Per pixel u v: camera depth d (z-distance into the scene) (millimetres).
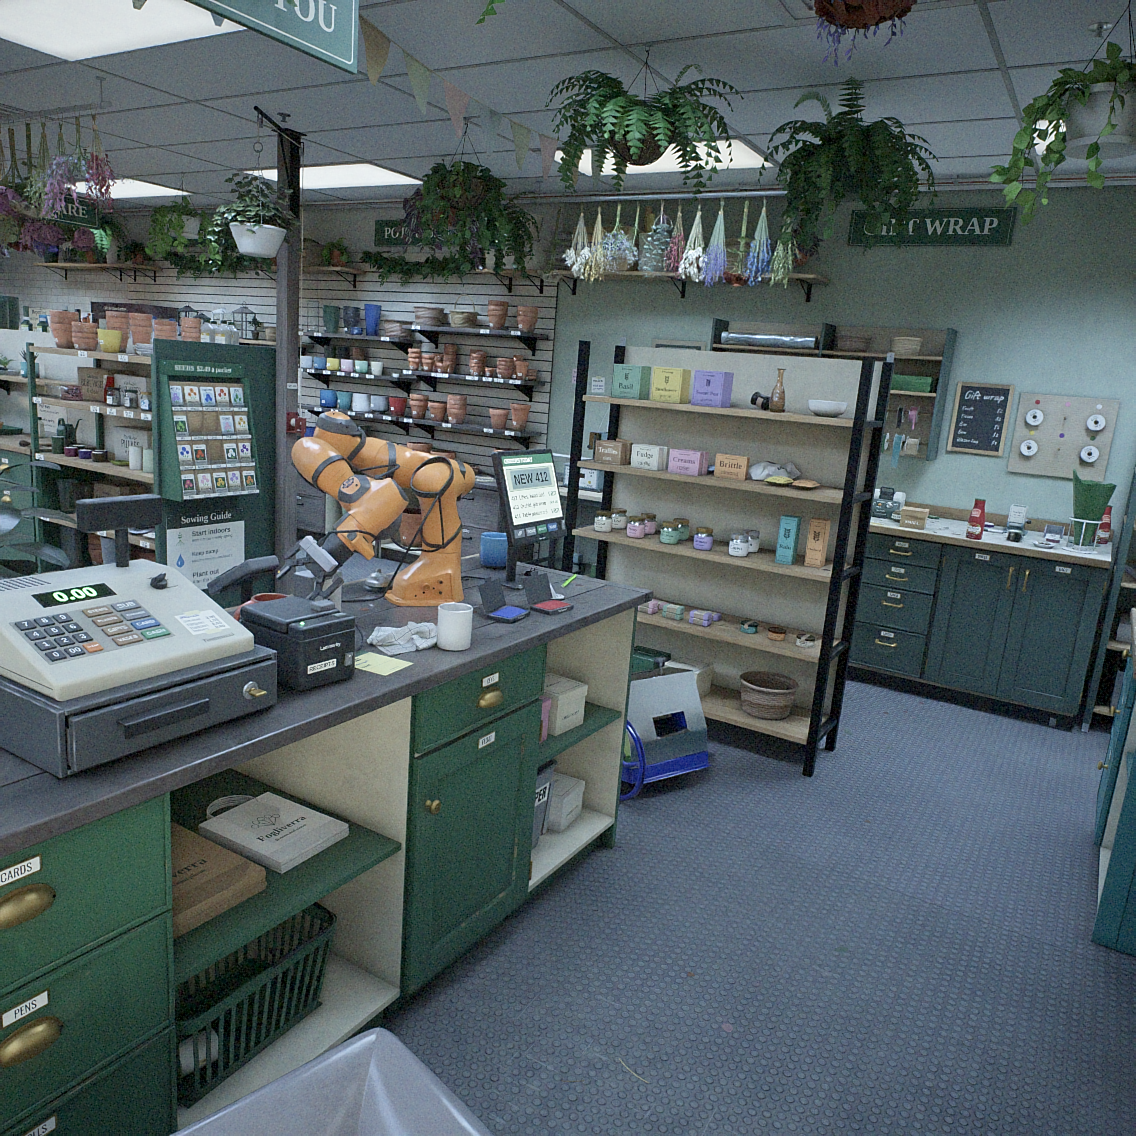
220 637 1604
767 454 3994
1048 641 4464
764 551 3992
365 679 1858
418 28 3218
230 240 6847
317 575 2037
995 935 2717
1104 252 4695
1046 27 2782
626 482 4386
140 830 1393
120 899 1385
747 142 4353
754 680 4068
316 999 2014
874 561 4842
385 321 6975
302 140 5087
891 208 3278
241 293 8134
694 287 5899
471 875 2257
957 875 3044
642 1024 2225
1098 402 4793
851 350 5236
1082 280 4764
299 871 1889
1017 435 5019
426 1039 2119
